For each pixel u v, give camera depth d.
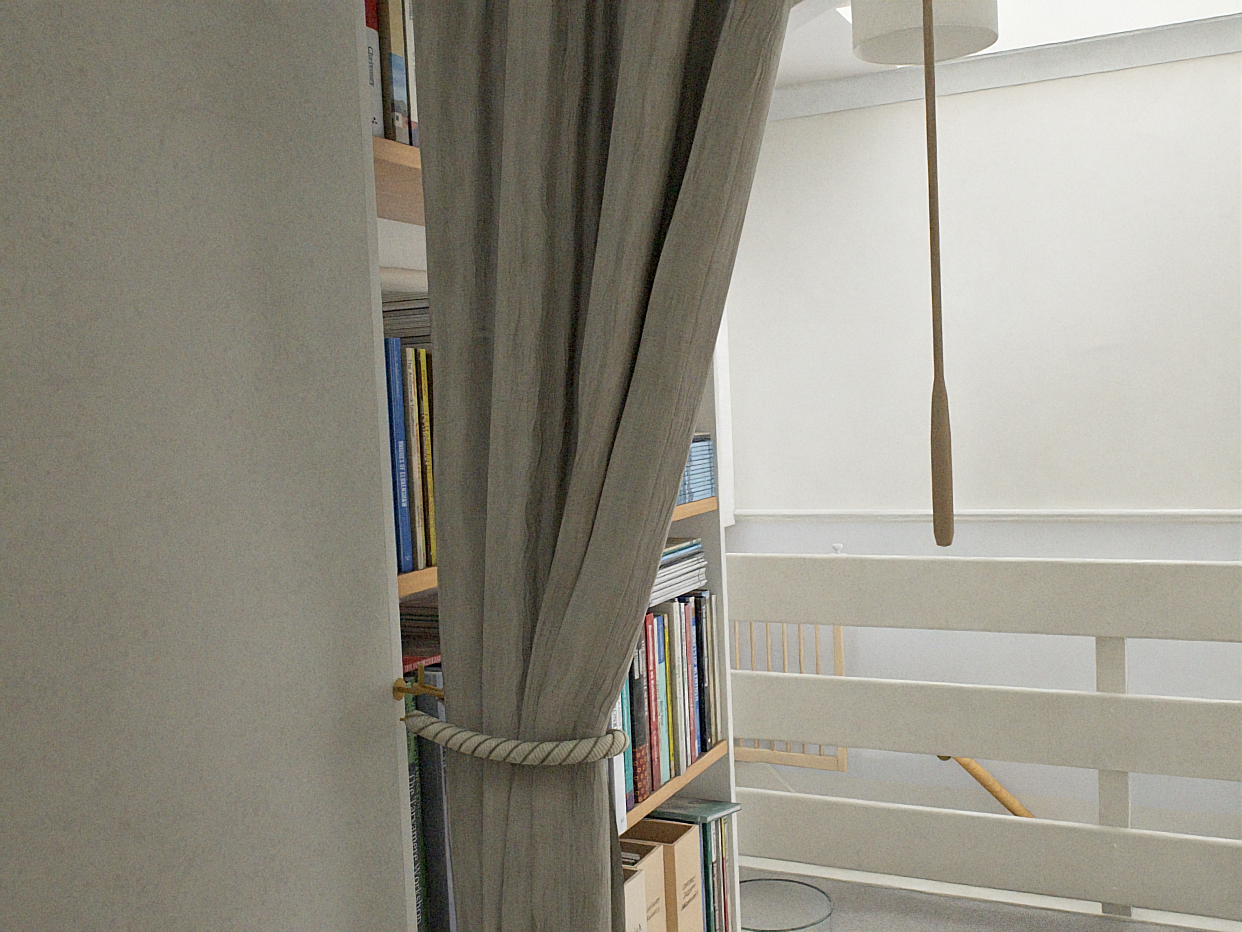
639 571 1.082
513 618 1.115
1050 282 3.795
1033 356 3.833
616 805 1.567
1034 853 3.056
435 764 1.239
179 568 0.942
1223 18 3.458
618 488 1.068
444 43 1.117
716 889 1.949
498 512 1.109
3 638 0.805
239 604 0.999
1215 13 3.454
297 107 1.072
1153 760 2.917
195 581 0.957
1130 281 3.694
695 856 1.748
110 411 0.886
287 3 1.062
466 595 1.156
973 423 3.928
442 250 1.128
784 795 3.343
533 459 1.100
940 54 2.700
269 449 1.033
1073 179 3.744
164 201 0.934
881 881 3.283
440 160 1.123
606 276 1.033
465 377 1.140
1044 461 3.841
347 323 1.129
